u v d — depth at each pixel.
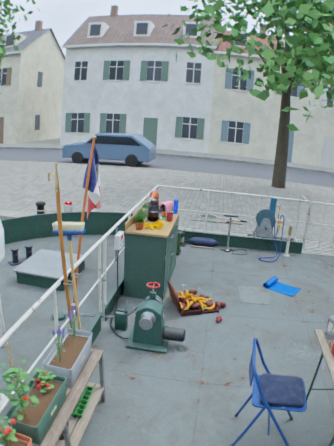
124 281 4.439
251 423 2.183
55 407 1.818
